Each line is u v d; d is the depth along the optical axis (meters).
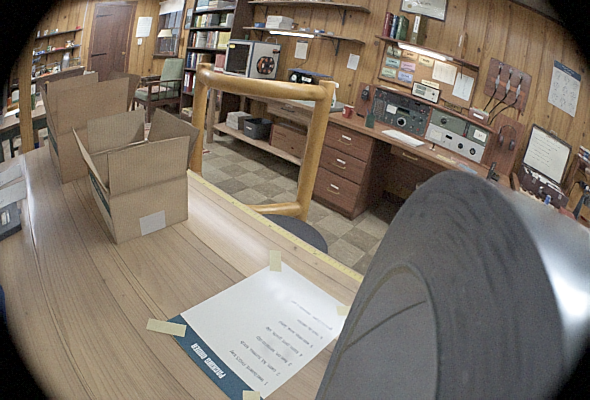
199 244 0.455
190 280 0.384
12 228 0.323
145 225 0.435
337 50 2.606
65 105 0.432
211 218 0.522
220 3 2.956
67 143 0.481
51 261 0.324
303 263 0.464
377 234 2.268
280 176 2.862
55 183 0.503
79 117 0.480
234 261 0.438
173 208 0.468
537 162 1.766
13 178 0.466
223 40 3.090
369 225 2.365
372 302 0.075
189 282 0.381
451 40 1.943
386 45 2.310
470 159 1.943
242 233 0.502
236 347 0.308
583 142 1.435
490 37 1.709
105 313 0.292
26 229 0.354
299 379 0.285
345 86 2.719
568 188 1.539
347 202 2.320
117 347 0.258
